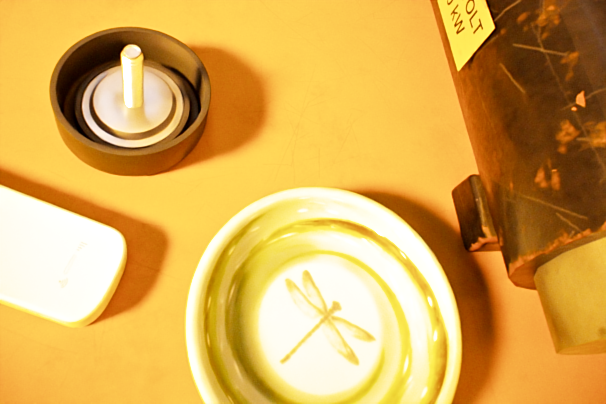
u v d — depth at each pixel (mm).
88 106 219
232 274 196
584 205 152
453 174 255
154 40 231
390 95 270
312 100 257
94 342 186
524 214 171
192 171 225
